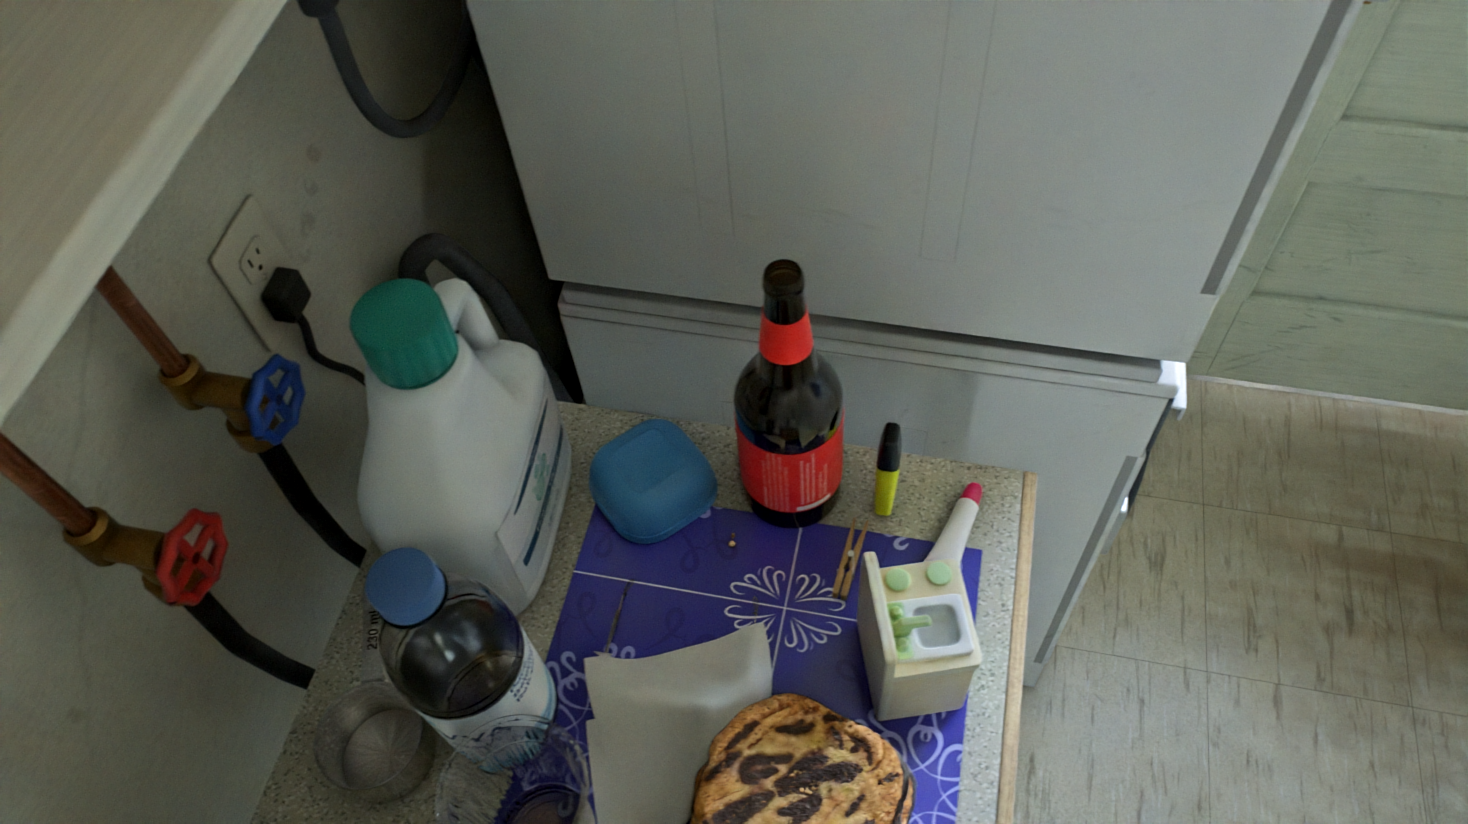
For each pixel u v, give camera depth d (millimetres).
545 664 898
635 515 928
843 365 1157
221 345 850
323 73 933
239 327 868
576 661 898
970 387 1143
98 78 404
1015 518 950
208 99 415
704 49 856
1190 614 1831
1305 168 1641
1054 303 1011
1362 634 1797
